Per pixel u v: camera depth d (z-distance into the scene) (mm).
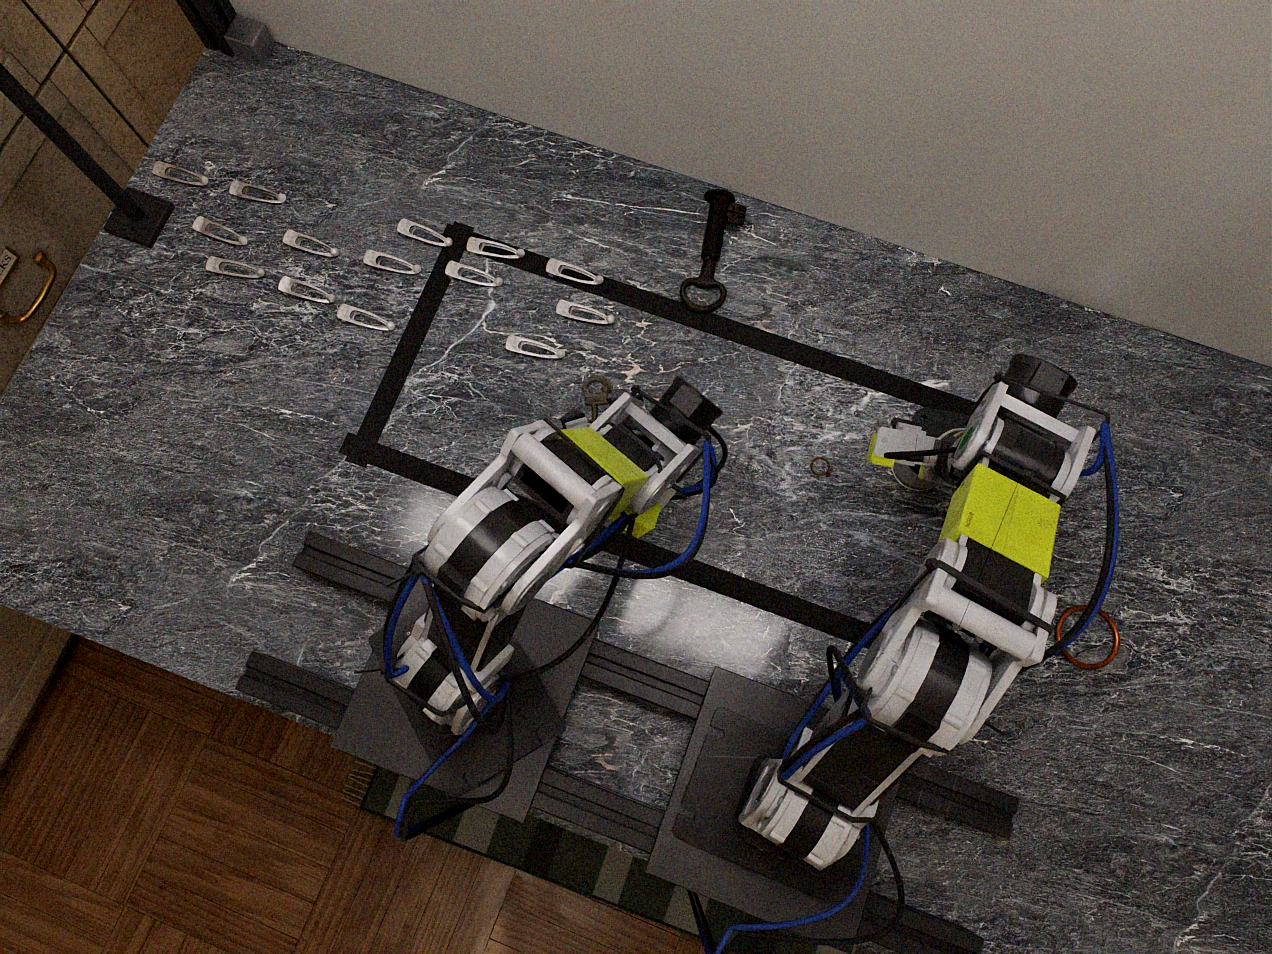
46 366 1058
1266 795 941
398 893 1586
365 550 1004
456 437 1038
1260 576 999
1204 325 1032
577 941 1567
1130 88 770
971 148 903
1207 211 869
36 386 1052
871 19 799
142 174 1122
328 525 1011
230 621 985
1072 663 971
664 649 978
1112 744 954
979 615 577
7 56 1181
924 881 920
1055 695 966
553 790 910
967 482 674
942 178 959
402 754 906
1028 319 1075
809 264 1093
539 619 940
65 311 1076
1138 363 1062
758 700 919
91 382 1054
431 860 1600
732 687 923
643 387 1053
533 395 1050
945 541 610
